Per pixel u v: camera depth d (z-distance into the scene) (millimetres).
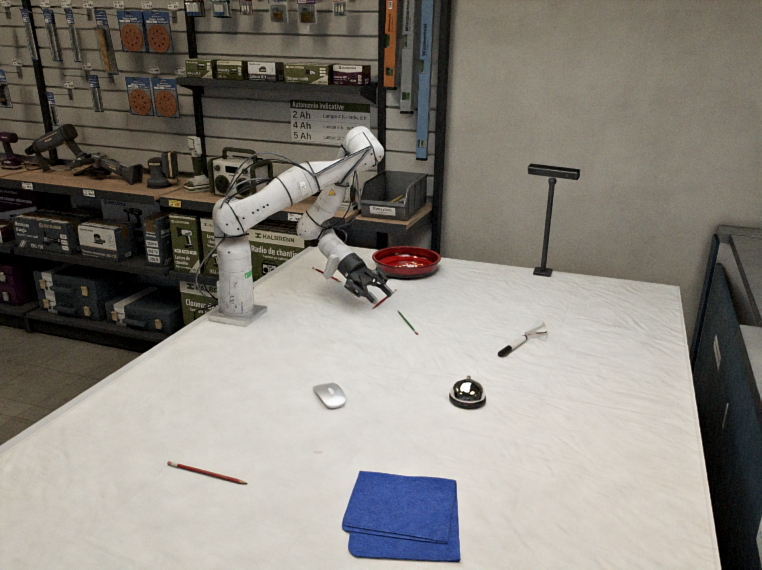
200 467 1297
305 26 3112
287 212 3008
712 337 2541
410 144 3126
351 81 2966
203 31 3314
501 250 3183
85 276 3718
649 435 1420
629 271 3009
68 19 3385
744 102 2640
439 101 2986
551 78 2852
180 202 3190
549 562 1079
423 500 1200
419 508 1180
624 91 2772
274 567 1061
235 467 1298
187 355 1733
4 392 3274
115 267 3483
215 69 3215
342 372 1657
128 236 3521
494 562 1077
